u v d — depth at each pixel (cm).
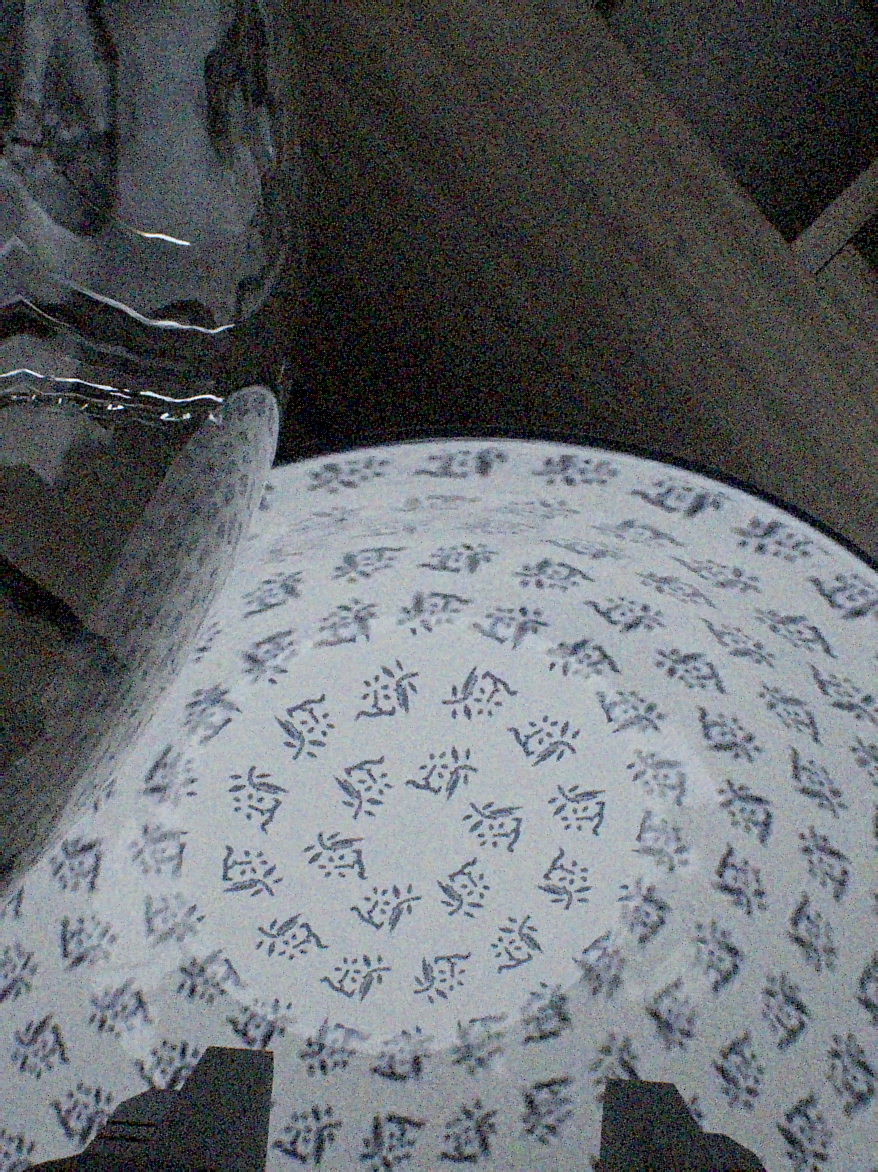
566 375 26.3
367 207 24.8
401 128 24.4
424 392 26.1
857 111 88.1
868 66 87.2
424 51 24.0
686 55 85.5
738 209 25.7
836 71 87.1
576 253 25.6
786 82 86.9
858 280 76.5
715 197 25.5
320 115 24.1
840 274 76.2
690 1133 12.1
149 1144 10.8
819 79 87.1
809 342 26.8
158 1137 10.9
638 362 26.4
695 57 85.6
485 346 25.9
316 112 24.1
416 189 24.8
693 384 26.7
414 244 25.1
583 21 24.2
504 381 26.2
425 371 25.9
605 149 25.0
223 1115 11.6
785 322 26.5
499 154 24.7
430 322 25.6
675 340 26.4
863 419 27.5
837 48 86.6
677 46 85.3
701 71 86.0
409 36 23.9
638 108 24.8
